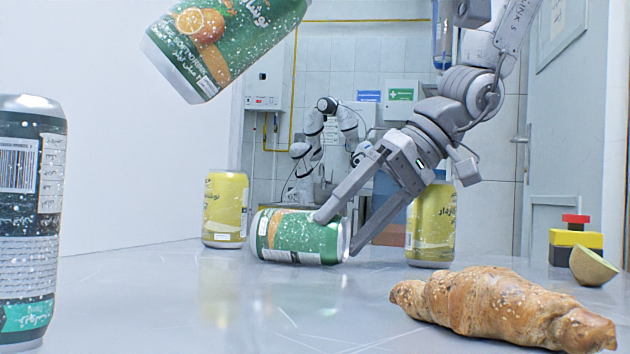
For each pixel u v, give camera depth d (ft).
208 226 2.966
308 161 12.596
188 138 3.328
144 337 1.214
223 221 2.948
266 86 16.544
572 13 4.610
